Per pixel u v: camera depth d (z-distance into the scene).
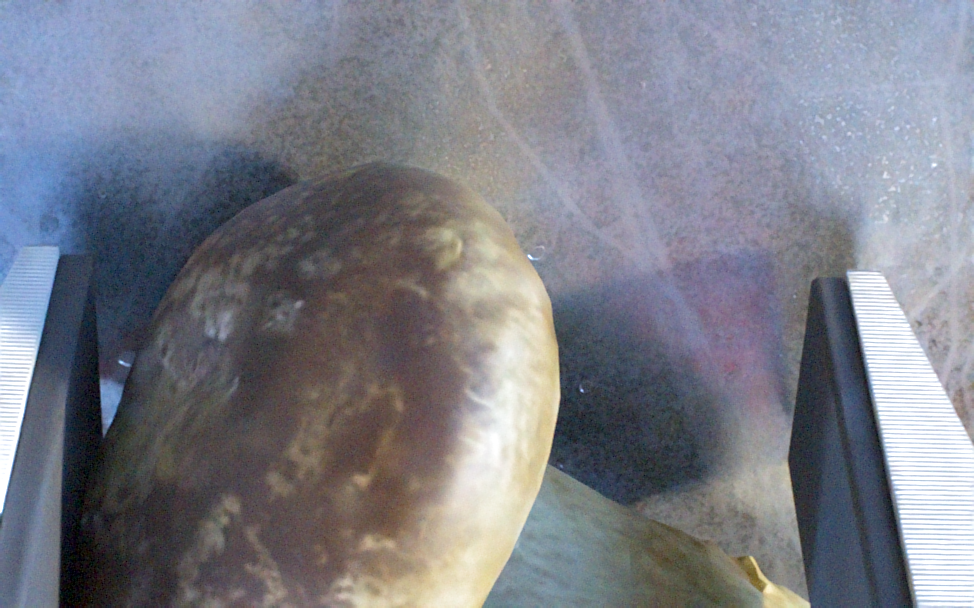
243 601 0.128
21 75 0.149
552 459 0.159
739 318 0.154
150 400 0.139
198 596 0.130
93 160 0.151
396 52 0.147
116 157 0.151
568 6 0.146
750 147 0.150
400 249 0.131
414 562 0.126
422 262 0.130
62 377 0.137
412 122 0.149
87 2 0.147
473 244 0.131
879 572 0.127
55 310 0.142
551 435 0.131
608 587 0.143
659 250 0.152
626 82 0.148
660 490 0.160
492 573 0.129
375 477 0.126
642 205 0.151
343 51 0.148
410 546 0.126
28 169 0.151
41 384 0.137
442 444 0.126
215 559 0.129
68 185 0.152
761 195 0.151
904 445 0.134
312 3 0.146
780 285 0.153
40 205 0.152
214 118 0.149
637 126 0.149
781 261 0.153
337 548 0.126
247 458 0.128
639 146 0.150
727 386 0.156
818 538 0.142
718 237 0.152
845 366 0.141
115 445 0.141
